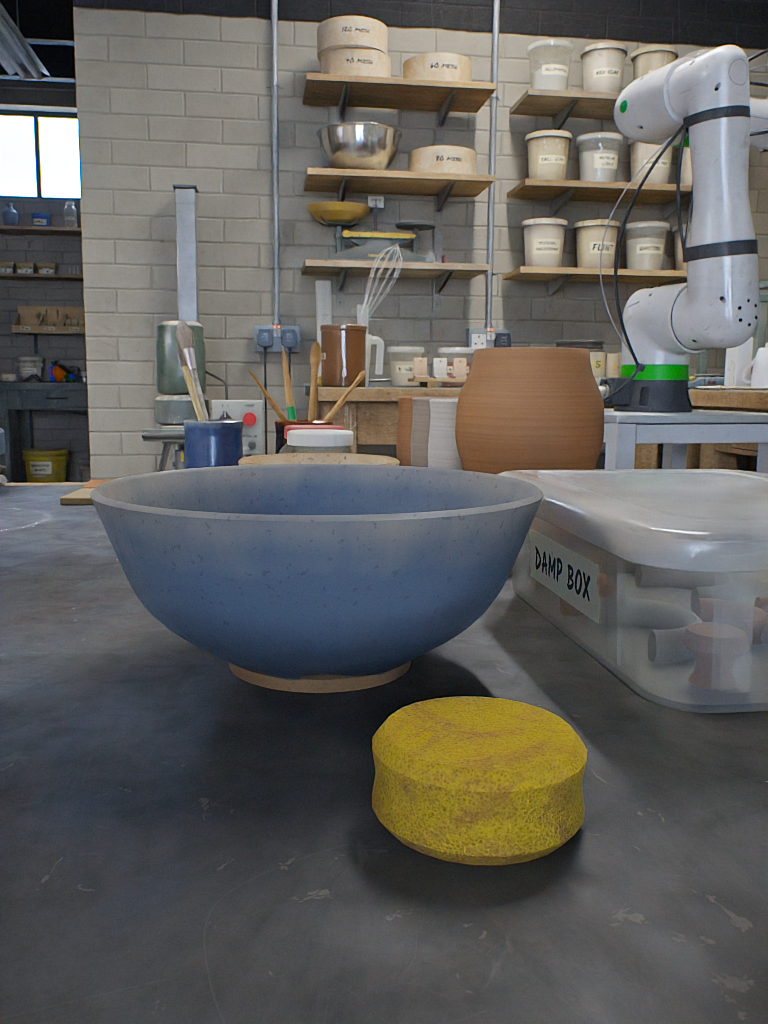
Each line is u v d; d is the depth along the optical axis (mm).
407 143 2856
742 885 255
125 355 2833
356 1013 202
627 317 1815
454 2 2814
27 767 329
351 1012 202
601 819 293
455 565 366
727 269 1590
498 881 256
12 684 419
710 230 1596
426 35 2817
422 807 265
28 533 832
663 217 2984
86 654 465
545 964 220
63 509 989
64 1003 204
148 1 2696
